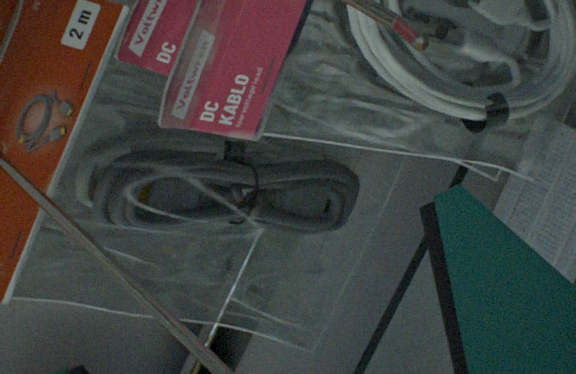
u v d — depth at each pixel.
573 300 0.126
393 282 0.825
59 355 0.694
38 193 0.507
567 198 0.689
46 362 0.691
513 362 0.123
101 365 0.714
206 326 0.723
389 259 0.813
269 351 0.787
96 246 0.480
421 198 0.805
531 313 0.127
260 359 0.786
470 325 0.131
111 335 0.709
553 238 0.691
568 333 0.122
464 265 0.140
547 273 0.131
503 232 0.141
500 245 0.139
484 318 0.130
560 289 0.128
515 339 0.125
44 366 0.692
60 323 0.685
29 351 0.681
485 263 0.138
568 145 0.693
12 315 0.665
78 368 0.163
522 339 0.125
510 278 0.134
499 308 0.130
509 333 0.126
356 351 0.834
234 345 0.733
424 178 0.798
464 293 0.135
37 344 0.682
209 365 0.432
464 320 0.132
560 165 0.694
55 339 0.688
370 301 0.820
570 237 0.684
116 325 0.708
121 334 0.713
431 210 0.153
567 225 0.686
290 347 0.796
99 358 0.711
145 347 0.727
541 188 0.701
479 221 0.145
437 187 0.809
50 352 0.690
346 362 0.833
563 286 0.128
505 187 0.715
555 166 0.697
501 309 0.130
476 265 0.138
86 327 0.696
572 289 0.127
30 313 0.671
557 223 0.690
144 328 0.721
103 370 0.717
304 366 0.812
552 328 0.124
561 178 0.693
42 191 0.508
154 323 0.723
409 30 0.388
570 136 0.694
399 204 0.796
